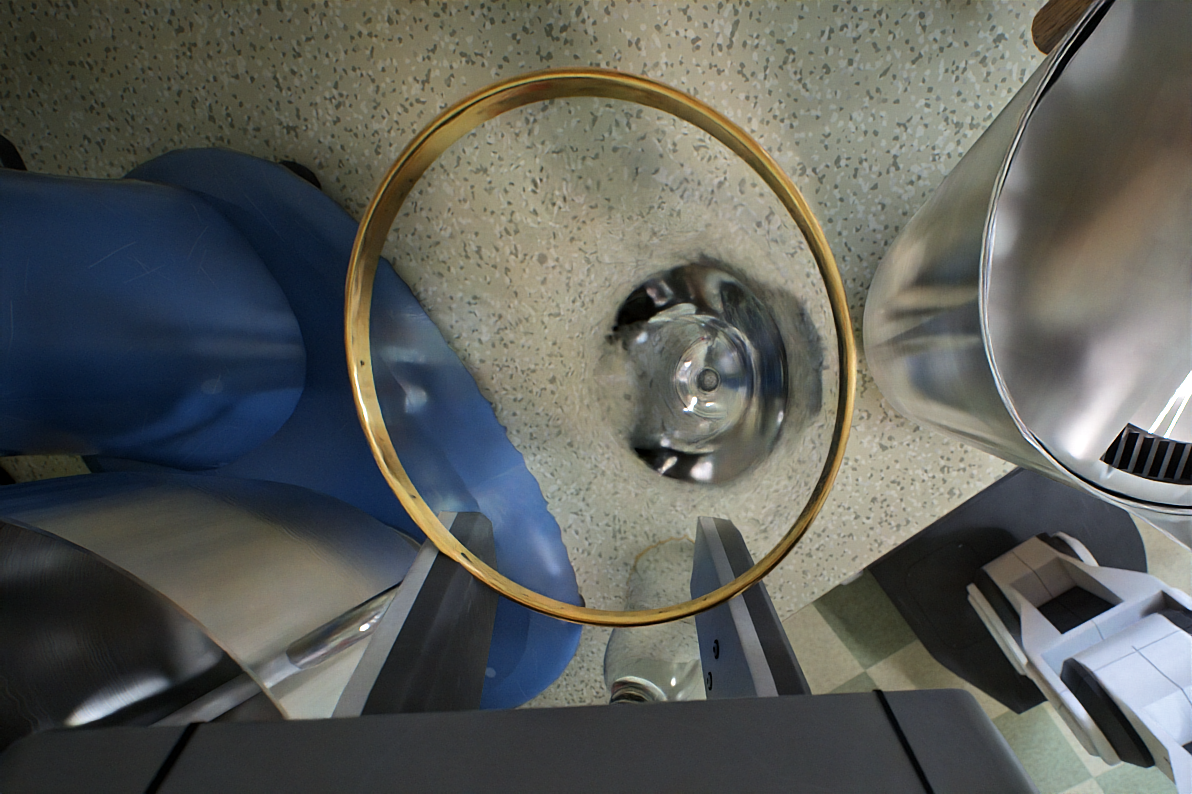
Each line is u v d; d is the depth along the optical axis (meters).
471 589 0.091
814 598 0.340
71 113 0.284
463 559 0.091
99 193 0.227
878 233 0.268
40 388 0.203
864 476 0.310
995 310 0.110
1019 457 0.135
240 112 0.276
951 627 1.133
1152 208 0.101
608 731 0.053
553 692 0.384
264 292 0.264
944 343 0.135
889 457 0.305
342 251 0.266
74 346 0.205
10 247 0.192
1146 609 0.683
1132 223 0.103
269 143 0.280
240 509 0.194
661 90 0.066
